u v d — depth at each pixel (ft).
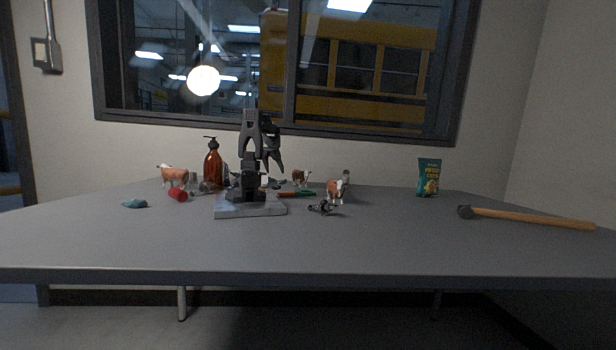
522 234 1.676
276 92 10.247
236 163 3.478
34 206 1.520
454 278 1.028
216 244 1.153
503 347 3.447
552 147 3.296
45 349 2.898
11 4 2.881
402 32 10.298
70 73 3.073
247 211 1.604
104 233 1.186
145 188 2.280
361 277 0.985
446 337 3.560
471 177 3.860
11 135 13.999
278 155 2.607
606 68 2.776
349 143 3.574
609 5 2.782
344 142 3.564
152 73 46.629
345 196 2.604
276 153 2.548
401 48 10.382
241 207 1.650
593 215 2.817
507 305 3.814
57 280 0.873
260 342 3.228
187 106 7.976
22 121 3.092
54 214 1.402
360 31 10.101
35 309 3.527
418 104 10.847
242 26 35.313
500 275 1.051
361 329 3.598
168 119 3.247
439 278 1.021
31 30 2.949
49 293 3.570
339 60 16.147
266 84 10.148
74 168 3.291
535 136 3.532
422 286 1.020
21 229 1.163
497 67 3.562
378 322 3.773
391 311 4.059
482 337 3.613
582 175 2.943
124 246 1.063
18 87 3.016
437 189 2.950
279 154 2.637
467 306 4.316
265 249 1.137
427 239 1.436
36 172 3.257
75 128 3.199
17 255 0.925
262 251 1.113
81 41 3.018
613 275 1.128
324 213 1.785
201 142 3.379
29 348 2.896
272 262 1.015
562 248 1.449
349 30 10.053
